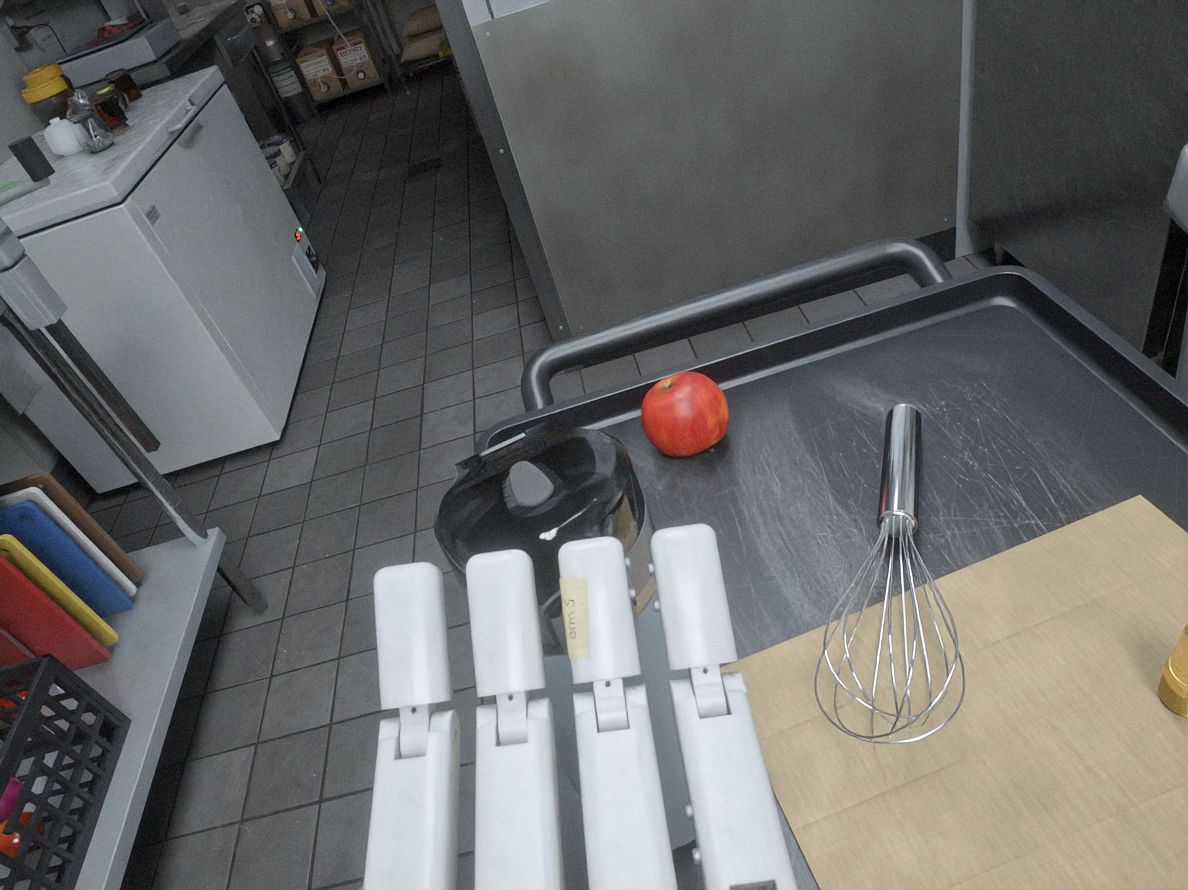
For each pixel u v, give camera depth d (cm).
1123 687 42.0
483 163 370.0
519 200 191.7
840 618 46.9
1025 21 157.4
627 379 215.6
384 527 196.2
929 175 201.1
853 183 199.9
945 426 59.9
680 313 74.3
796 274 73.9
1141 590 45.8
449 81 497.7
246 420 224.9
